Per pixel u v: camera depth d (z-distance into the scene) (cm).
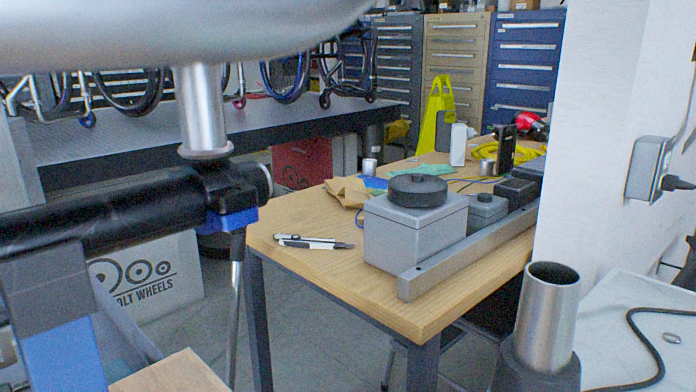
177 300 220.3
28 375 22.0
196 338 201.5
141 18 6.8
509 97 412.5
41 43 6.1
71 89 226.9
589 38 73.9
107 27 6.6
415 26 467.1
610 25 71.3
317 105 290.9
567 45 76.6
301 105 291.5
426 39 461.2
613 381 52.4
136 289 204.4
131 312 205.3
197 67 23.6
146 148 189.2
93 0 6.3
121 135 210.3
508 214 99.0
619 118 73.6
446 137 163.9
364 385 173.8
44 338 21.2
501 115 422.5
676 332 60.8
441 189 80.1
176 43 7.4
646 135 81.8
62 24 6.2
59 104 231.5
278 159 326.9
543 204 86.6
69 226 20.9
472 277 82.6
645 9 67.5
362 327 207.9
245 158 489.3
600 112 75.4
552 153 82.9
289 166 319.1
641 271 112.9
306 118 247.4
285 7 8.5
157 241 206.0
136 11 6.7
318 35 9.4
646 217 101.6
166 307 217.1
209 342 198.8
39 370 21.4
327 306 224.0
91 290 20.3
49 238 20.4
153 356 68.0
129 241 23.0
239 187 25.5
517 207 102.9
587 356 56.5
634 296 69.1
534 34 382.8
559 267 30.1
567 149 80.8
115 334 78.4
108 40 6.6
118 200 22.7
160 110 277.7
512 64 402.9
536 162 122.3
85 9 6.3
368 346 195.3
